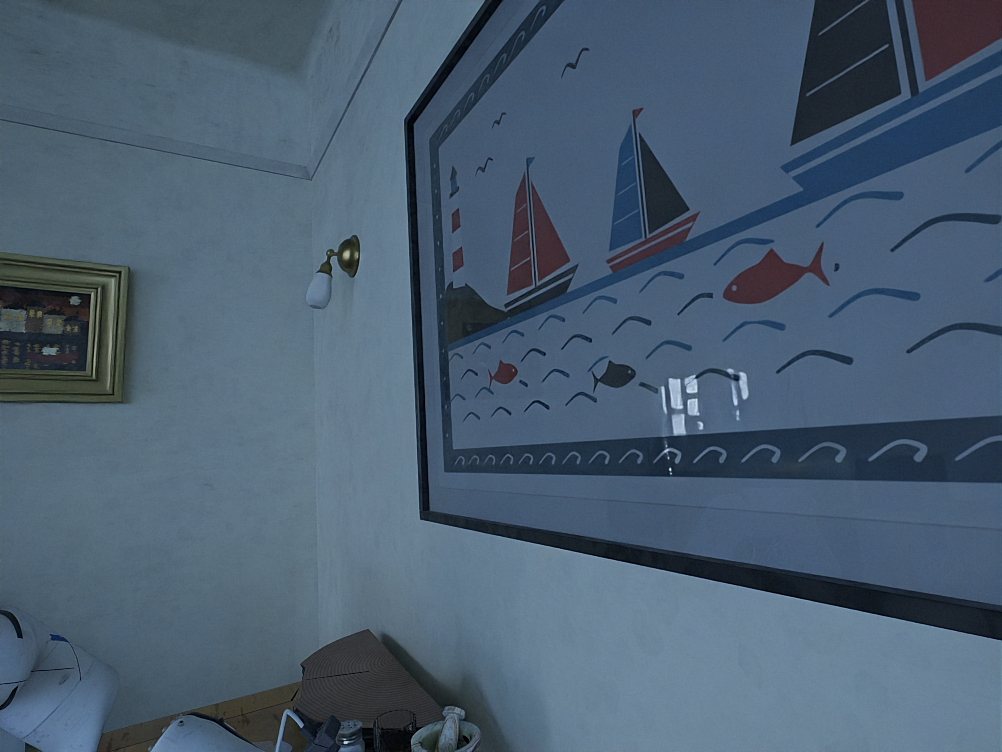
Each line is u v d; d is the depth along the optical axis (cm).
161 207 182.9
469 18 99.8
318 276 152.5
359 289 155.1
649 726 60.2
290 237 203.7
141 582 165.8
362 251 153.2
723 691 52.3
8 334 157.1
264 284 196.5
